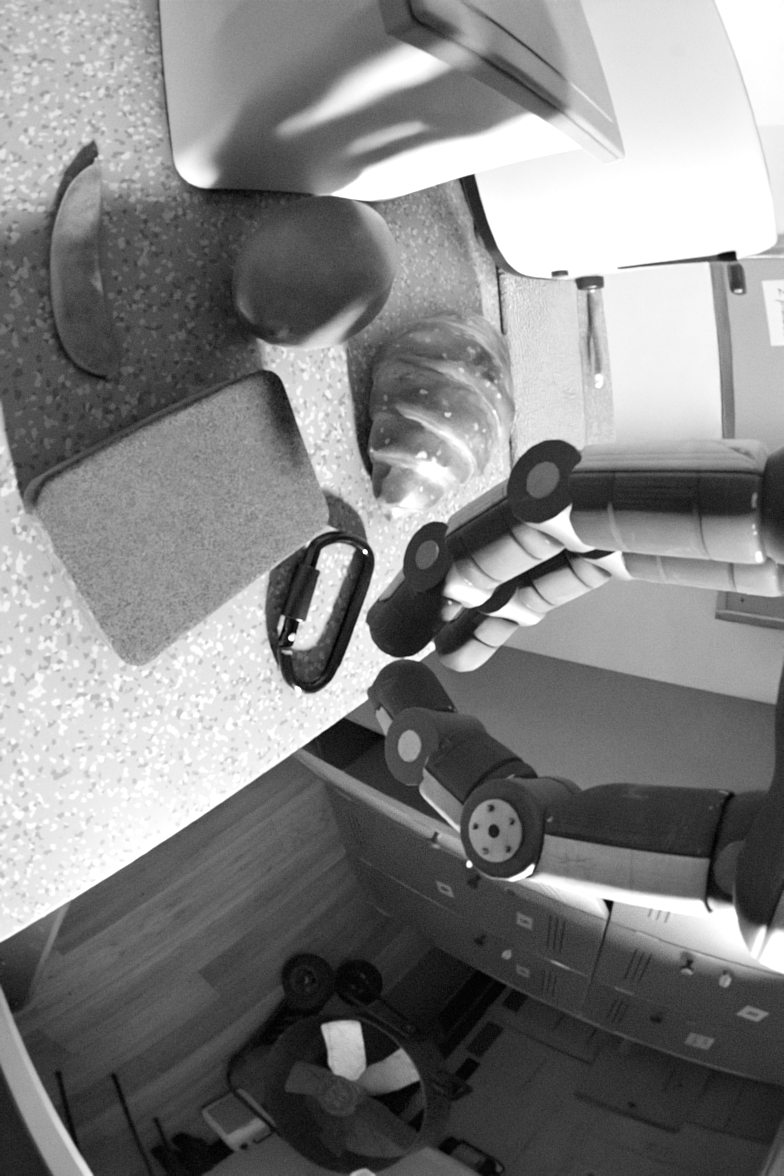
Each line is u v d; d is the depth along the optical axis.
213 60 0.108
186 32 0.108
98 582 0.131
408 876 1.315
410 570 0.153
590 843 0.100
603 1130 1.798
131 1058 0.964
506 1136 1.908
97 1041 0.887
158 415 0.143
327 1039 1.333
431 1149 1.191
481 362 0.228
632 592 1.108
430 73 0.098
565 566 0.151
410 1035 1.243
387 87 0.104
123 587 0.137
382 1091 1.158
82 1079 0.818
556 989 1.081
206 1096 1.173
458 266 0.287
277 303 0.152
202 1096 1.159
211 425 0.153
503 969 1.211
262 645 0.218
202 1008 1.186
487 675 1.282
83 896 0.921
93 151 0.121
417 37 0.075
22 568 0.137
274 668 0.224
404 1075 1.183
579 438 0.444
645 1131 1.700
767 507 0.082
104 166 0.126
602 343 0.444
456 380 0.224
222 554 0.163
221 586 0.164
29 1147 0.224
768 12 0.253
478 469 0.253
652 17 0.147
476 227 0.292
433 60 0.091
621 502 0.106
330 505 0.238
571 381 0.420
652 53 0.161
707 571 0.119
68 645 0.152
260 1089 1.386
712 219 0.207
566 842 0.104
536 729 1.054
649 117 0.185
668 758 0.887
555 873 0.105
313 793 1.496
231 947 1.278
